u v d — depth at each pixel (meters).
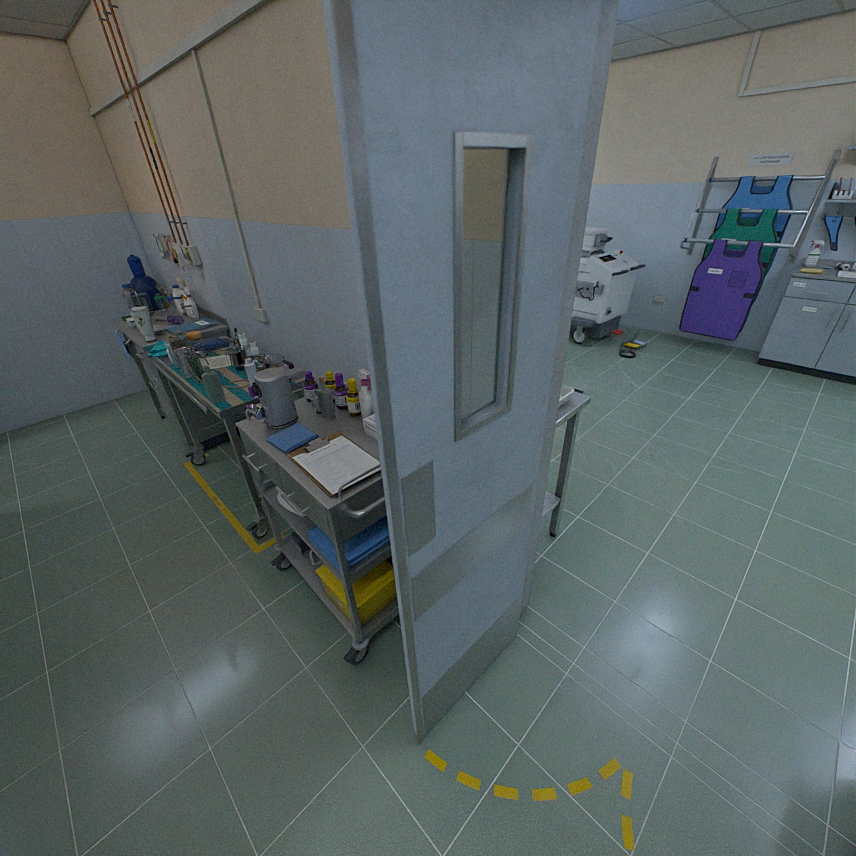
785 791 1.320
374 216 0.586
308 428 1.652
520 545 1.435
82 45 2.794
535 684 1.626
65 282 3.472
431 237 0.670
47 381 3.616
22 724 1.575
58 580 2.156
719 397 3.564
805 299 3.627
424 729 1.452
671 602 1.908
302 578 2.106
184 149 2.285
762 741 1.437
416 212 0.632
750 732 1.461
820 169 3.579
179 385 2.194
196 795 1.370
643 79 4.192
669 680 1.619
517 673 1.664
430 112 0.586
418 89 0.561
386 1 0.493
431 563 1.054
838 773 1.354
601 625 1.825
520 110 0.701
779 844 1.218
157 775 1.421
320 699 1.610
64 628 1.916
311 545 1.602
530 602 1.937
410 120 0.570
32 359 3.496
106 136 3.225
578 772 1.383
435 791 1.355
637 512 2.415
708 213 4.245
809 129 3.533
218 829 1.296
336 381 1.722
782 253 3.964
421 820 1.295
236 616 1.935
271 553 2.257
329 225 1.605
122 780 1.413
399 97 0.547
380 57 0.512
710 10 3.012
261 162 1.775
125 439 3.354
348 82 0.494
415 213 0.632
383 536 1.561
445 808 1.317
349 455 1.466
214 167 2.111
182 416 2.807
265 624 1.893
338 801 1.343
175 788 1.389
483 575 1.311
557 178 0.835
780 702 1.538
